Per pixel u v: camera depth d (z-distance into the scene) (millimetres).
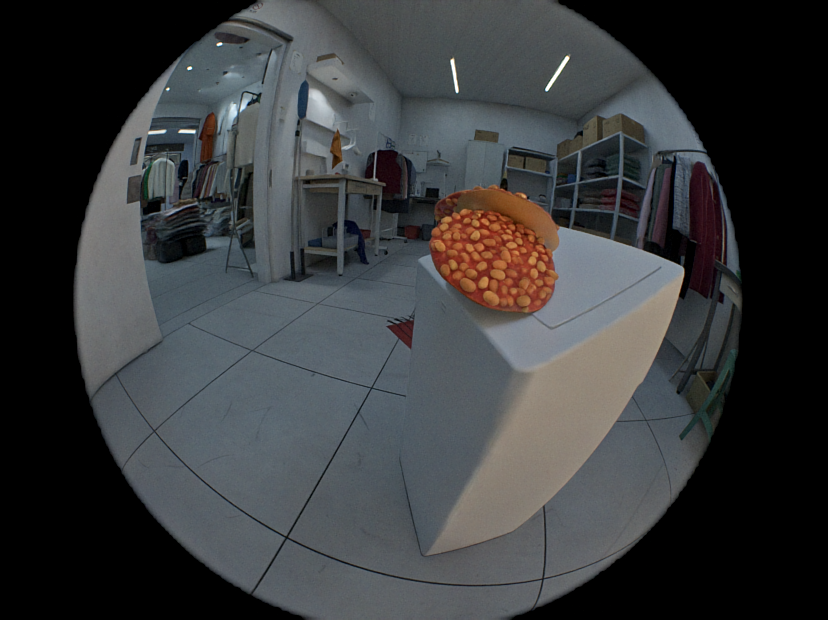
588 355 158
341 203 1877
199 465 449
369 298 1706
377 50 2207
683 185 742
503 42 1688
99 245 436
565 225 3303
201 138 3705
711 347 768
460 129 3909
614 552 200
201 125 3661
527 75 2322
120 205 522
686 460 354
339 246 2012
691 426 448
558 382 161
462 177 4238
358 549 367
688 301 1138
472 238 222
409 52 2251
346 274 2176
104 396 409
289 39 1080
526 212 229
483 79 2774
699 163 485
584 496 455
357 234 2477
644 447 549
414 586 283
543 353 156
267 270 1794
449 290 284
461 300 255
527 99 3098
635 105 1417
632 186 1873
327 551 347
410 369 492
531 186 3983
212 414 637
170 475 363
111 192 425
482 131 3532
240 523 345
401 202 3441
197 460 461
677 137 884
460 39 1817
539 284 201
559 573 239
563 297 202
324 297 1659
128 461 270
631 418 706
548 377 155
